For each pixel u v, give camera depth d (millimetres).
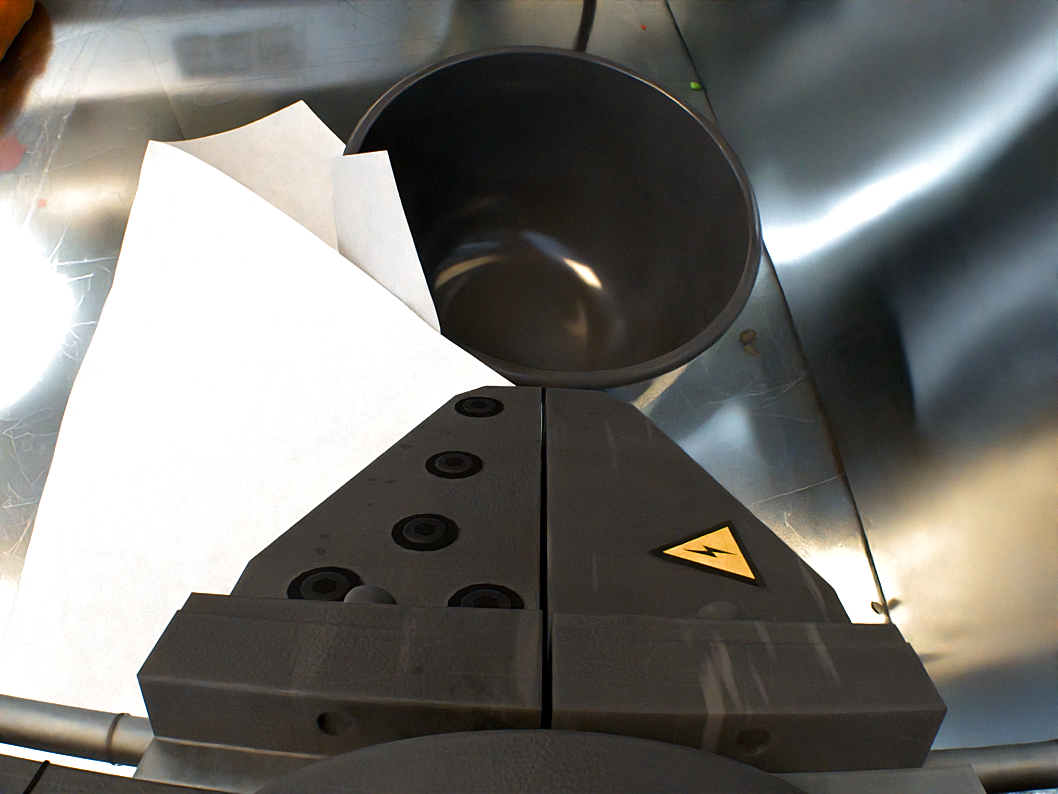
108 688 161
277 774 61
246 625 67
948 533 219
